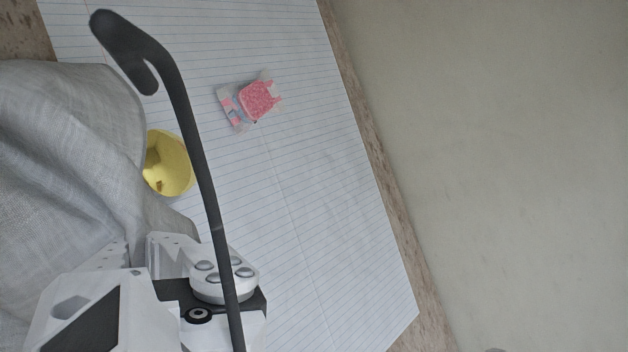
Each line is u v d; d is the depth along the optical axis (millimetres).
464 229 550
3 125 214
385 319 484
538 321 536
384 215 526
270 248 387
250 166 391
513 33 464
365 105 549
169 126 340
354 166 504
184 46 367
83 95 246
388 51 536
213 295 154
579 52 439
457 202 545
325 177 462
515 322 550
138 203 222
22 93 206
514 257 529
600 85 438
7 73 211
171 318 132
